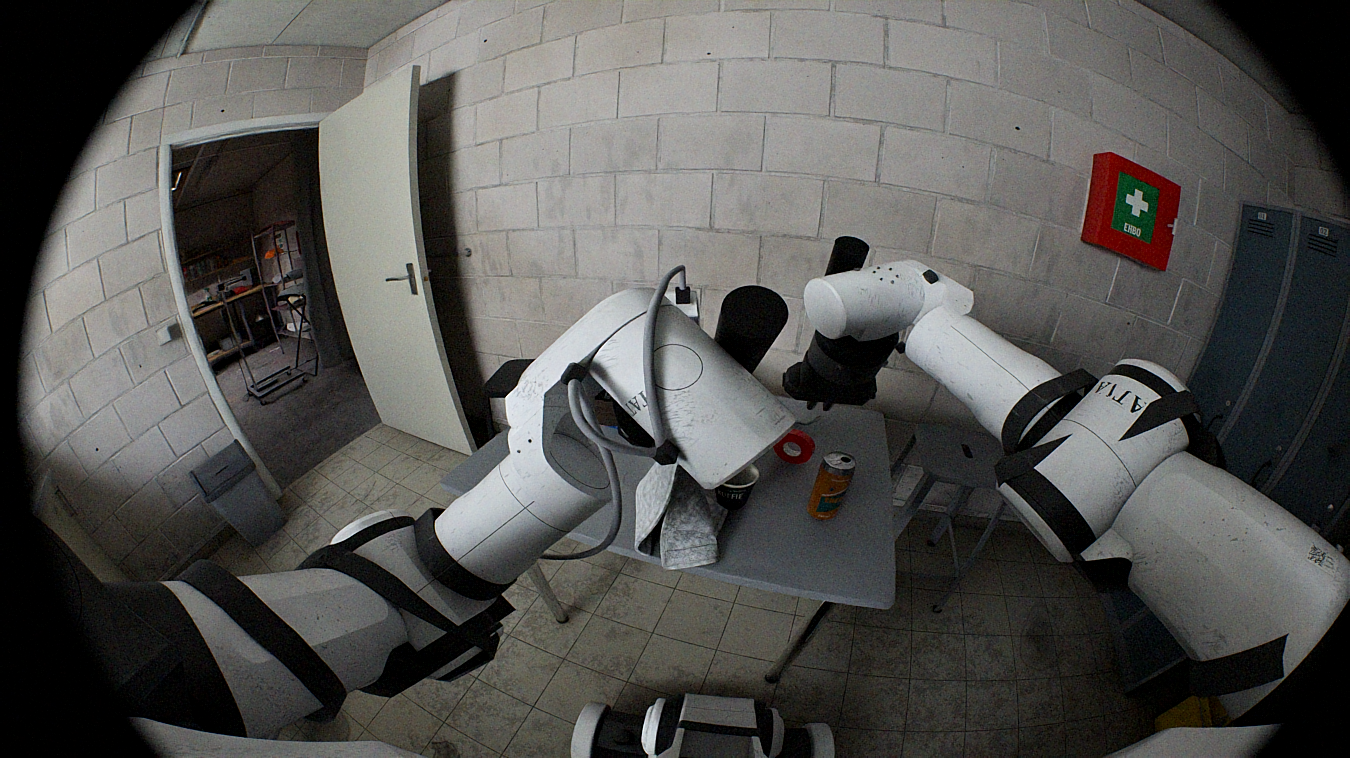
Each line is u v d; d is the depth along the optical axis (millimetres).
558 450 221
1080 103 556
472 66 951
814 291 347
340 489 1443
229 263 2594
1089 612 953
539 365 201
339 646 114
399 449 1784
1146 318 817
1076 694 660
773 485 713
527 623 1044
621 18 780
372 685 137
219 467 849
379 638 146
